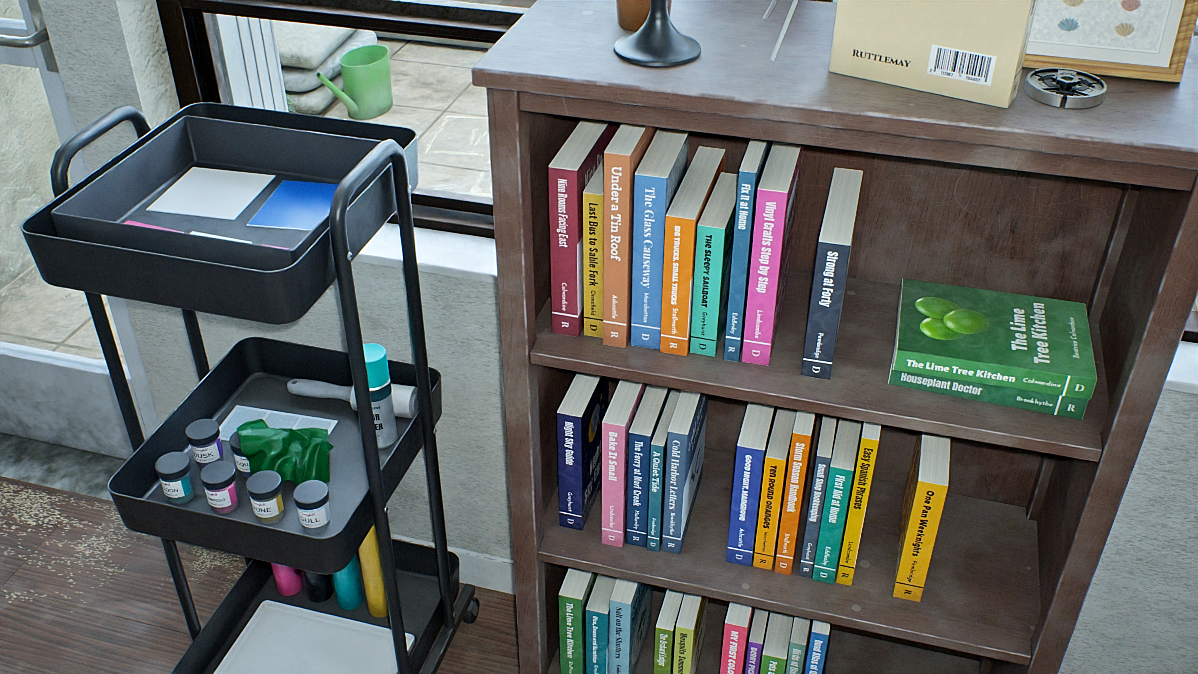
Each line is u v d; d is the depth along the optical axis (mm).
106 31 1729
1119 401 1217
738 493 1517
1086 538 1325
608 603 1738
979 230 1461
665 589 2007
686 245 1311
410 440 1726
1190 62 1203
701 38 1263
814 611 1524
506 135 1240
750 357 1385
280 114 1635
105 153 1867
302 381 1866
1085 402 1285
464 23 1670
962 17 1084
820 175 1480
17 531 2332
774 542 1552
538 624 1698
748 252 1301
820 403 1328
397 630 1756
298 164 1613
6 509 2385
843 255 1262
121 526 2343
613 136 1439
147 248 1376
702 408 1603
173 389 2149
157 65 1813
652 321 1391
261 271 1278
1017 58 1077
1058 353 1304
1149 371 1182
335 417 1847
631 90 1157
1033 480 1656
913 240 1495
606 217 1315
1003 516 1670
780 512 1553
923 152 1124
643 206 1303
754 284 1325
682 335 1385
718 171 1407
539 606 1681
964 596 1544
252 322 1991
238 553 1594
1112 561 1758
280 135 1593
